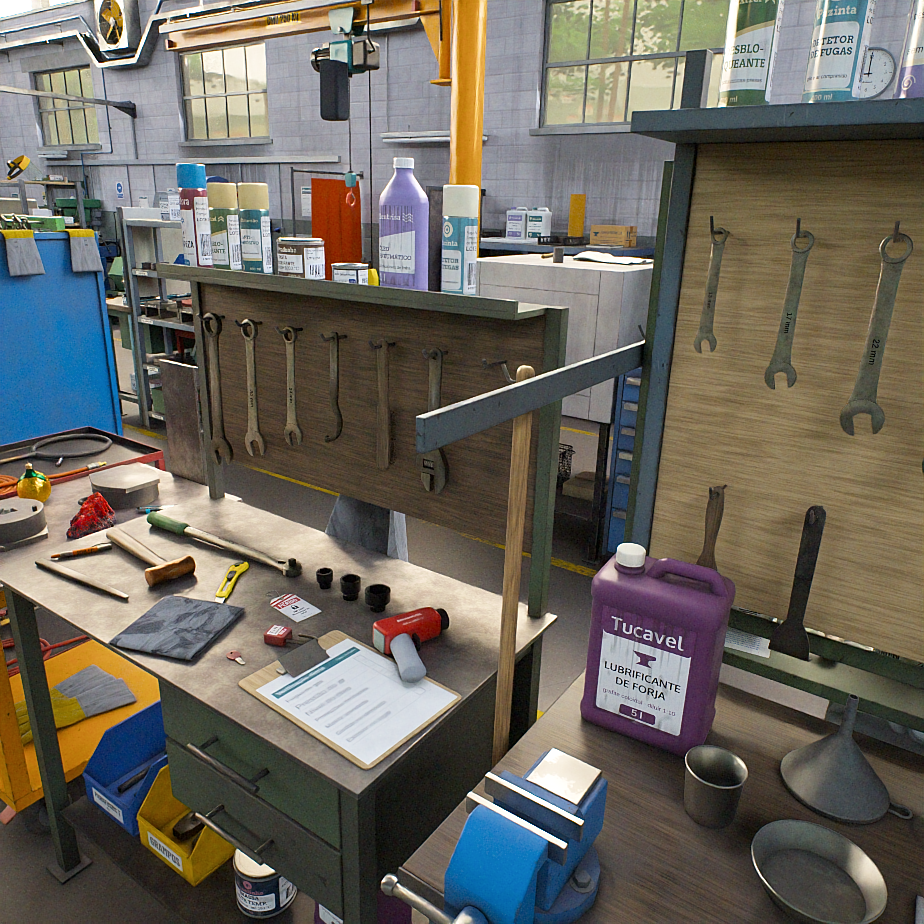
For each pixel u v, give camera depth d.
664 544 1.250
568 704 1.208
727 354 1.111
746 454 1.133
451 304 1.293
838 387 1.036
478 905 0.770
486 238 6.264
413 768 1.258
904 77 0.821
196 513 1.950
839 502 1.073
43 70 10.428
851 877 0.902
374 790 1.109
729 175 1.047
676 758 1.095
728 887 0.888
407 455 1.602
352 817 1.095
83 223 6.697
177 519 1.910
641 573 1.104
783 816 0.995
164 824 1.792
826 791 1.001
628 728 1.122
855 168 0.959
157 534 1.822
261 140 8.319
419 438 0.766
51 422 3.169
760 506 1.141
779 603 1.162
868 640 1.099
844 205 0.976
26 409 3.072
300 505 4.229
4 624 2.638
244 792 1.252
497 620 1.485
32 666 1.698
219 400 1.860
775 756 1.105
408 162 1.347
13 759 1.823
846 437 1.046
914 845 0.955
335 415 1.636
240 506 2.002
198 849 1.627
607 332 3.272
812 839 0.938
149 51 8.927
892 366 0.992
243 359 1.835
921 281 0.949
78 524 1.954
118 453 2.650
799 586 1.092
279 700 1.223
